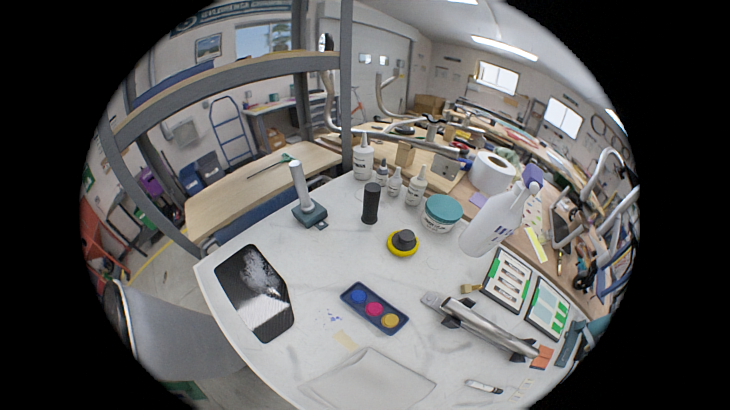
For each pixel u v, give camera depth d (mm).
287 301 267
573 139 1674
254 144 2072
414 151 502
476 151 686
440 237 375
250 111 1420
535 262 306
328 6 769
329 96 592
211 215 379
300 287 291
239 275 291
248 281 285
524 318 205
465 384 131
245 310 241
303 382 155
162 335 168
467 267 319
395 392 134
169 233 243
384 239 371
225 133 1668
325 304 271
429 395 129
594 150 1128
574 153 1806
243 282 281
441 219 343
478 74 2504
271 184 466
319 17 977
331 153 586
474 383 121
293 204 438
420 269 322
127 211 811
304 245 356
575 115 1201
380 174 453
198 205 404
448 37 1874
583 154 1543
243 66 173
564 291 222
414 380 152
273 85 1660
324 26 1207
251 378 517
